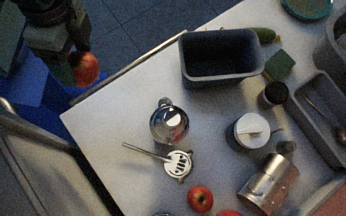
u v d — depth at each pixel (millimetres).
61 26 370
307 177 779
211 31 712
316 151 801
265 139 698
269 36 841
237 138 701
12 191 304
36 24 360
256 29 834
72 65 481
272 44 879
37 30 362
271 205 654
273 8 915
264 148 790
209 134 786
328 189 726
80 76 476
